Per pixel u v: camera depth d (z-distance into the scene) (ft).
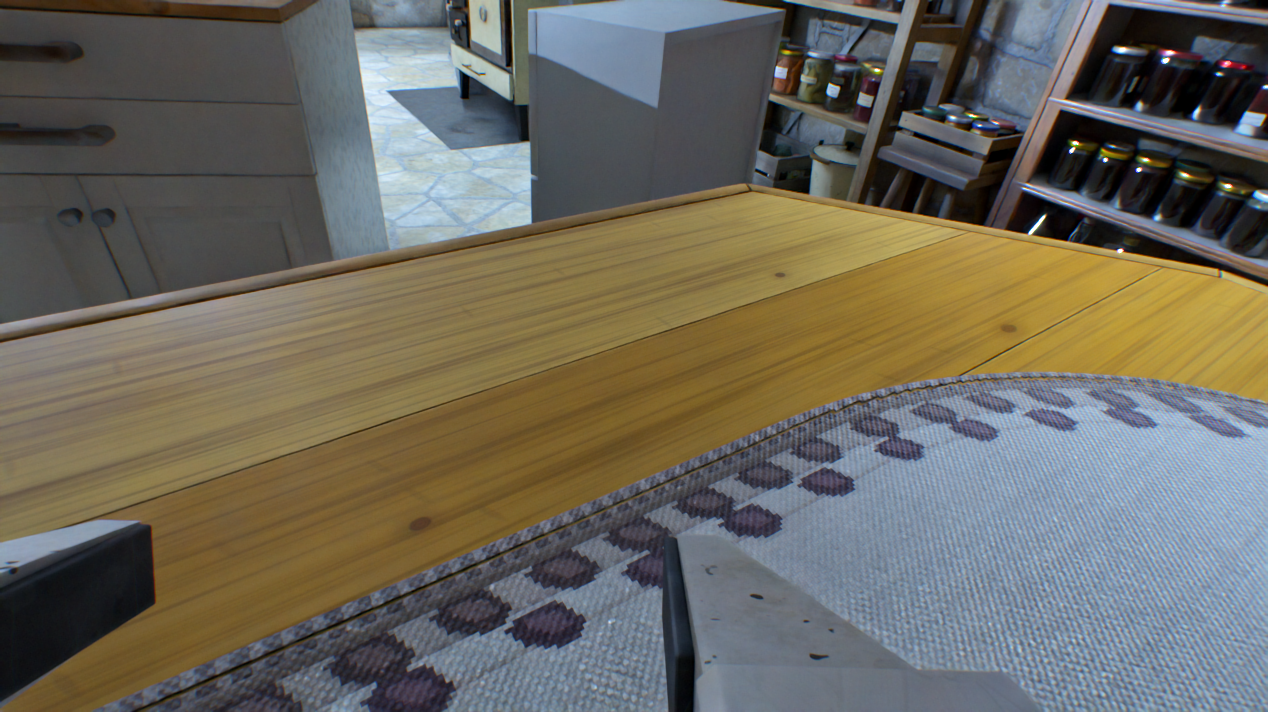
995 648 0.651
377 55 14.512
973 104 6.297
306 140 3.613
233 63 3.320
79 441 0.793
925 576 0.718
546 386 0.958
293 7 3.480
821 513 0.784
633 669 0.603
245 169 3.636
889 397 0.995
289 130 3.562
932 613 0.679
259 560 0.674
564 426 0.887
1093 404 1.023
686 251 1.392
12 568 0.253
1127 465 0.905
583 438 0.870
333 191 4.143
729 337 1.114
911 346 1.136
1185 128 4.402
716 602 0.234
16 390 0.860
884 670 0.170
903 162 5.929
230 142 3.538
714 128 5.513
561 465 0.824
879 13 5.847
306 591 0.648
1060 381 1.071
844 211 1.672
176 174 3.601
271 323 1.039
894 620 0.668
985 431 0.944
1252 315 1.349
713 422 0.920
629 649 0.619
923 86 6.700
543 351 1.034
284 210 3.828
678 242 1.427
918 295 1.304
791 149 8.307
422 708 0.559
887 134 6.404
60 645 0.268
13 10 3.016
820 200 1.727
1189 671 0.646
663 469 0.833
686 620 0.233
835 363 1.072
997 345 1.163
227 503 0.732
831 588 0.695
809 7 7.650
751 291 1.262
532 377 0.974
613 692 0.583
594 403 0.934
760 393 0.986
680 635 0.222
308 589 0.650
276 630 0.612
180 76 3.307
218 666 0.575
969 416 0.971
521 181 8.554
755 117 6.357
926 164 5.746
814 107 6.843
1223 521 0.827
